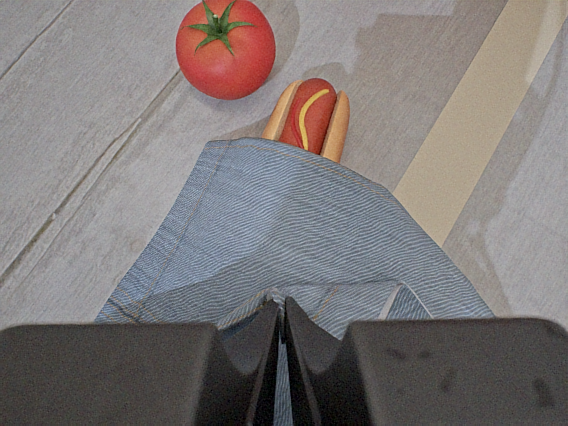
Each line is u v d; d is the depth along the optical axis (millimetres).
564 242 192
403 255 167
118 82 238
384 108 219
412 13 236
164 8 251
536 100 214
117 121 230
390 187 206
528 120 211
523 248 192
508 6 232
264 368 69
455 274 170
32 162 227
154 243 203
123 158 223
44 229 215
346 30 236
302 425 72
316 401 55
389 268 164
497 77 219
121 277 204
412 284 163
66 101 237
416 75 224
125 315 192
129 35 247
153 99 232
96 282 204
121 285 199
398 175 208
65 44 249
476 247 194
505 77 219
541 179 201
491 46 225
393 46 230
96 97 236
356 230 169
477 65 222
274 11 244
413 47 229
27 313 202
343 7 241
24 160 228
